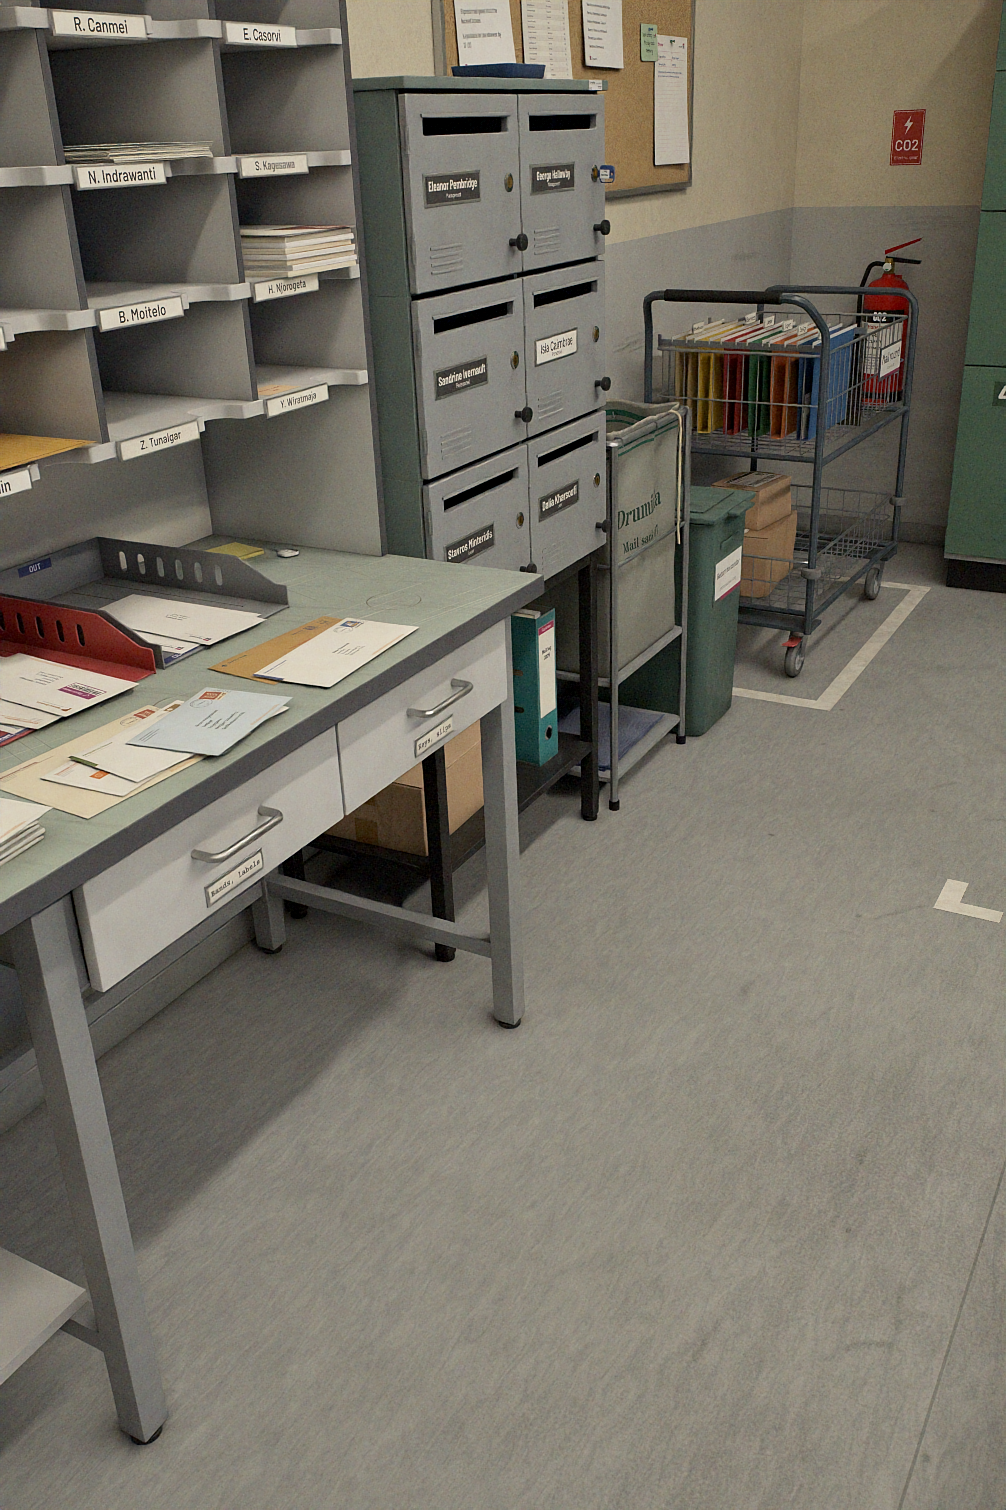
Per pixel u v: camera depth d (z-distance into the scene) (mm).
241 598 1870
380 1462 1513
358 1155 1970
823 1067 2113
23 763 1400
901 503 4041
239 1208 1881
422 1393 1593
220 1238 1830
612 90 3160
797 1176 1898
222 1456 1527
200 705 1506
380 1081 2122
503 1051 2180
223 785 1379
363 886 2675
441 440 2044
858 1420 1539
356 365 1932
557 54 2890
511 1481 1485
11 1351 1453
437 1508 1459
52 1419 1579
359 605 1836
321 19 1750
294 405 1789
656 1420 1549
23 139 1401
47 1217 1878
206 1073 2156
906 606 4079
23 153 1408
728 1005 2271
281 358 1992
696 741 3245
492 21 2653
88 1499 1484
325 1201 1887
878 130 4239
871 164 4287
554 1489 1475
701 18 3557
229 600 1864
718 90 3740
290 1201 1889
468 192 1984
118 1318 1449
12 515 1834
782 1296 1705
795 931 2470
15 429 1575
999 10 3955
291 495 2084
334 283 1896
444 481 2073
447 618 1774
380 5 2371
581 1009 2276
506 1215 1850
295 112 1822
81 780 1352
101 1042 2197
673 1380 1597
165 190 1665
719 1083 2087
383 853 2411
